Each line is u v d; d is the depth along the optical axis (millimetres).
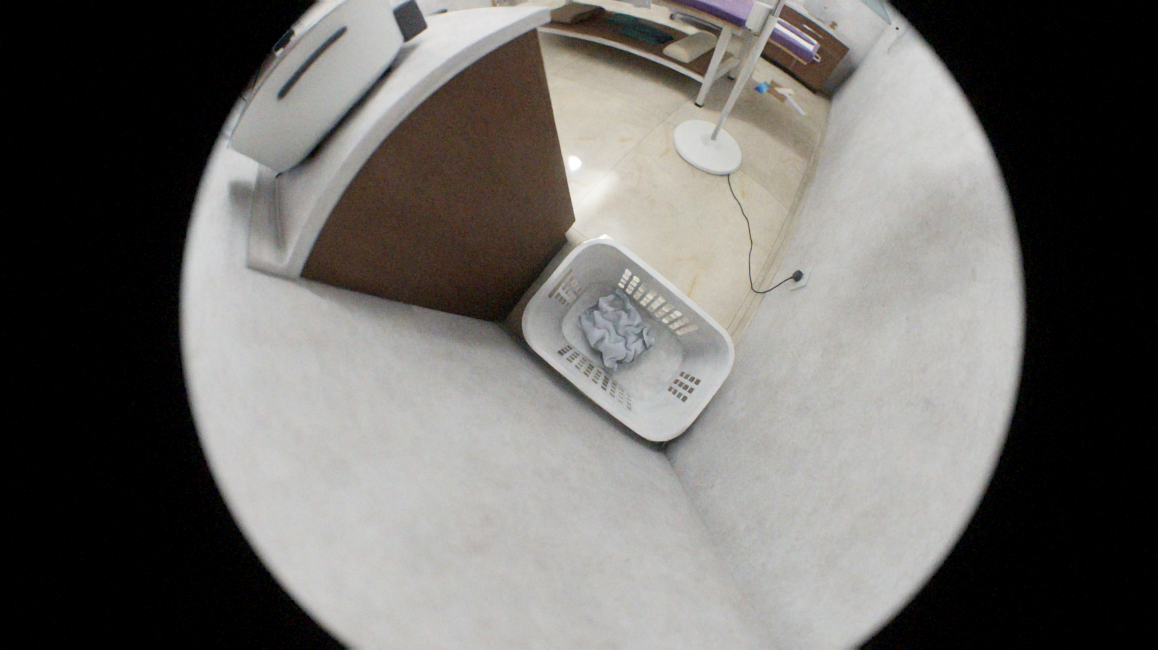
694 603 153
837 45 568
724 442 574
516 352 767
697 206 1041
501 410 379
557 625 86
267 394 64
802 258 768
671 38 958
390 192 253
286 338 113
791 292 729
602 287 995
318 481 67
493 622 67
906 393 183
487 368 491
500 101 298
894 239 321
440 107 225
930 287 190
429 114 220
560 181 646
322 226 177
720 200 1046
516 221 606
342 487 82
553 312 871
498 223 546
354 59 90
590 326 884
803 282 669
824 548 151
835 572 103
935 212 181
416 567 75
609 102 1113
